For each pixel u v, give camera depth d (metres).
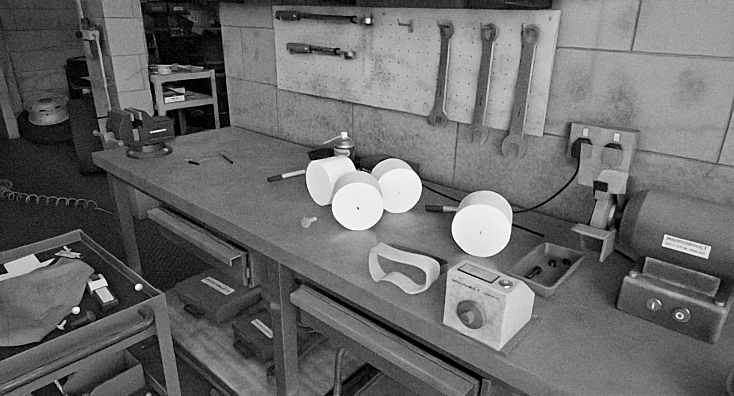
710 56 1.052
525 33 1.280
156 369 2.091
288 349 1.394
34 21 5.656
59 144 5.342
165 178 1.646
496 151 1.458
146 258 2.995
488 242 1.141
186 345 1.887
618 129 1.188
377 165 1.432
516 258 1.153
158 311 1.122
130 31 3.146
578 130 1.240
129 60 3.187
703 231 0.836
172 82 4.990
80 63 4.642
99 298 1.117
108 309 1.115
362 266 1.109
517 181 1.438
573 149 1.234
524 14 1.275
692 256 0.852
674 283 0.906
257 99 2.189
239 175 1.684
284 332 1.363
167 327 1.151
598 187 0.901
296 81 1.949
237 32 2.155
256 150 1.973
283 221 1.333
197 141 2.089
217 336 1.940
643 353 0.840
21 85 5.722
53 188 4.091
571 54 1.242
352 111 1.814
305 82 1.915
